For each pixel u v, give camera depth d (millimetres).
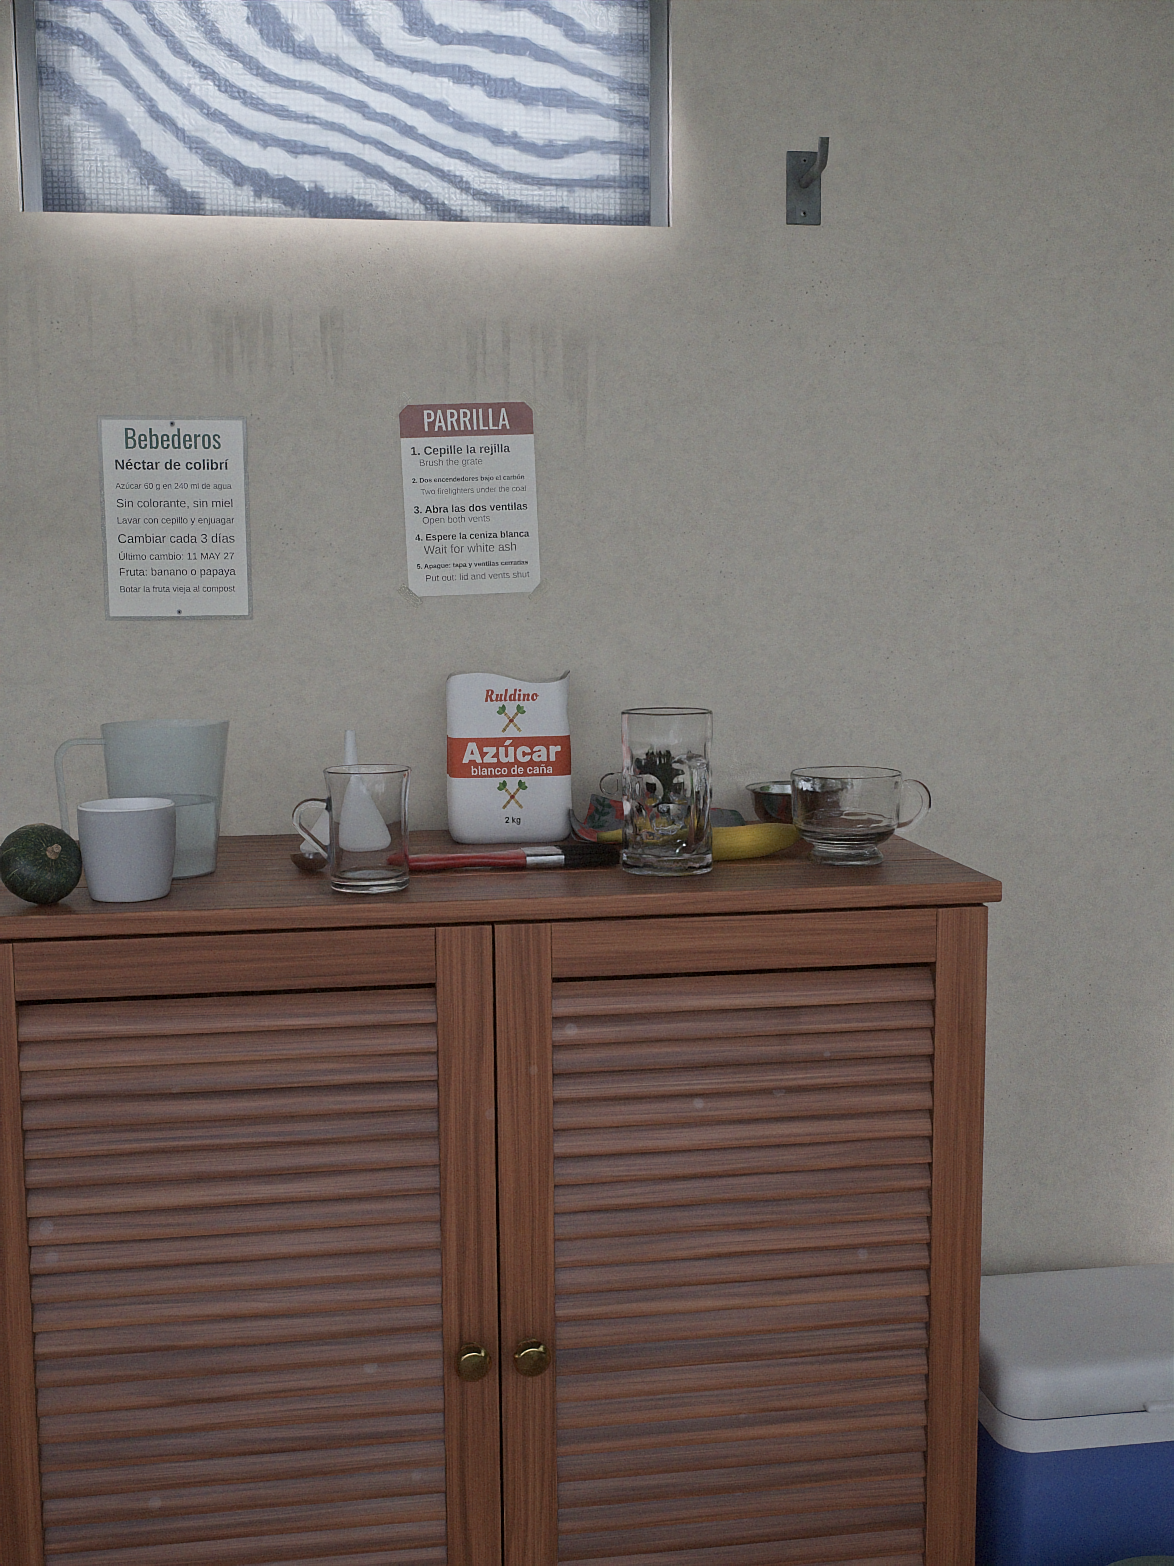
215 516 1806
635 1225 1517
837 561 1919
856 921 1509
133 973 1419
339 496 1827
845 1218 1545
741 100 1841
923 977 1536
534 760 1770
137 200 1827
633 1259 1519
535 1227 1498
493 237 1819
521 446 1849
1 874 1434
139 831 1445
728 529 1896
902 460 1916
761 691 1924
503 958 1465
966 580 1944
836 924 1507
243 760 1846
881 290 1889
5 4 1719
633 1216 1520
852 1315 1560
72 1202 1439
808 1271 1546
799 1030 1517
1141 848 2016
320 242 1793
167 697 1826
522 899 1464
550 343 1842
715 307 1864
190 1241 1464
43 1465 1461
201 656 1826
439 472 1839
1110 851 2011
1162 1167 2071
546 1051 1481
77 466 1783
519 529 1859
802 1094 1531
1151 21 1898
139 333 1777
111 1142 1438
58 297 1760
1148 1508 1755
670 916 1492
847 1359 1569
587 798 1908
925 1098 1544
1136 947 2031
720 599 1904
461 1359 1471
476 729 1755
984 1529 1796
